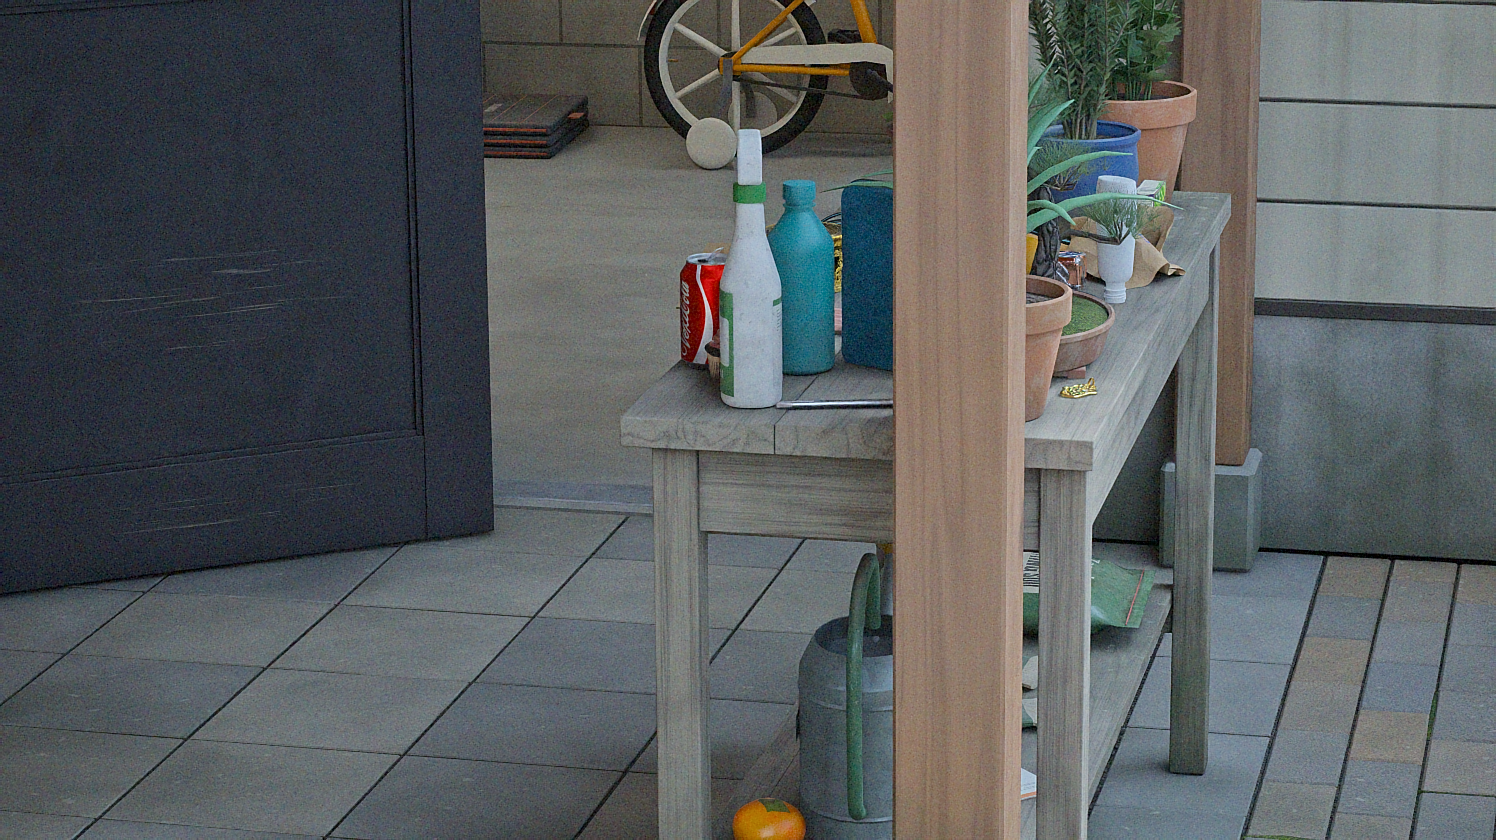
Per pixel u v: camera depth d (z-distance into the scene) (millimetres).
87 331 5505
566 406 6599
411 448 5745
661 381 3743
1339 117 5518
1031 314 3518
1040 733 3620
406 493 5758
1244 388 5546
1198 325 4616
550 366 6883
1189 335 4417
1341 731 4923
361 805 4688
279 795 4727
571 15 9211
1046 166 3699
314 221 5607
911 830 3484
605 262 7740
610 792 4738
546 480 6134
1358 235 5556
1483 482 5607
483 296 5733
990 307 3340
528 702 5064
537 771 4803
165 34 5449
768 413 3617
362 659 5250
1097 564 4638
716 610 5451
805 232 3728
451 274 5704
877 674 3822
